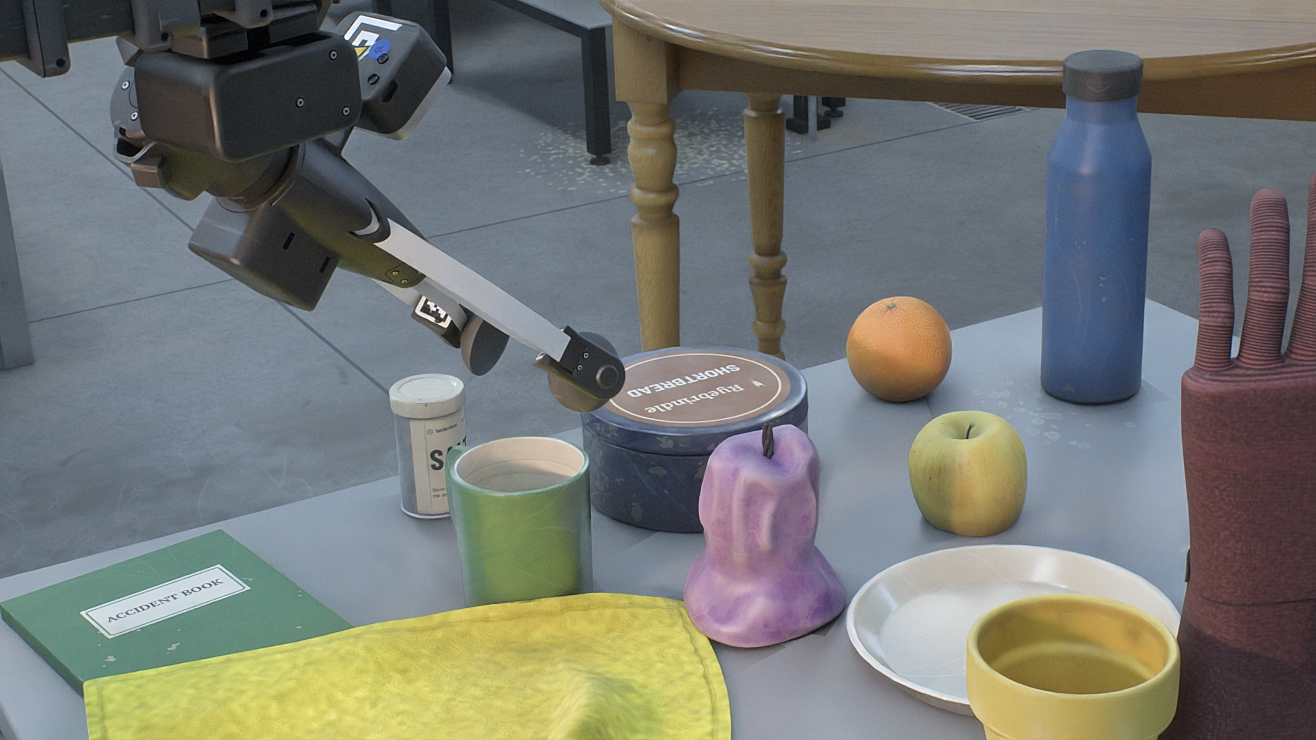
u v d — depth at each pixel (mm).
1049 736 1042
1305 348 1046
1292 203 4230
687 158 4655
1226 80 2619
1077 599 1120
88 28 783
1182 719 1109
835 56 2478
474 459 1322
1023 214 4234
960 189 4390
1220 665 1091
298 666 1247
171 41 795
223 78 836
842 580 1348
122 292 4033
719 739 1182
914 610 1302
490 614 1288
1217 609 1083
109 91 5348
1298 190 4301
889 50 2471
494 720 1209
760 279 3458
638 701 1218
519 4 4788
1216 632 1087
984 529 1387
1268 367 1044
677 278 2933
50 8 765
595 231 4243
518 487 1343
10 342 3692
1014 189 4376
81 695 1257
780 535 1261
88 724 1205
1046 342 1581
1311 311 1043
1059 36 2498
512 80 5293
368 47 981
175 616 1315
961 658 1249
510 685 1243
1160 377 1617
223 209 950
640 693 1227
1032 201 4304
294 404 3520
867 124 4833
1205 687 1098
